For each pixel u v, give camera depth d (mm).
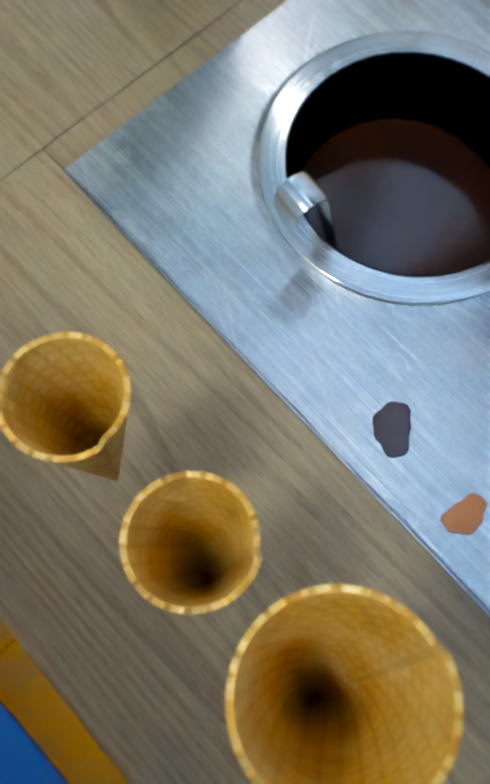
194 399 462
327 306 475
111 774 1238
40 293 481
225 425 457
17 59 529
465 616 426
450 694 253
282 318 473
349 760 294
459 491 443
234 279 481
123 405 315
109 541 439
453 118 556
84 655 422
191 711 414
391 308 471
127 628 426
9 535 441
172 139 509
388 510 441
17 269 486
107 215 494
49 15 539
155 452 453
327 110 540
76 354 333
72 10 540
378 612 271
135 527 310
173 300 479
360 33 530
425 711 269
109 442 319
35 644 424
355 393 460
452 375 462
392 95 551
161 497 316
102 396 359
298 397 459
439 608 428
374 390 460
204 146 507
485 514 439
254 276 481
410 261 537
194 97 517
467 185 553
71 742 1251
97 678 419
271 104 512
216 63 524
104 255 488
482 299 472
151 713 414
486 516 439
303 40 529
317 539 438
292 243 479
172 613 428
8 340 473
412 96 551
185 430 457
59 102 519
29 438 328
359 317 473
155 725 412
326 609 279
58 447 361
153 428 457
